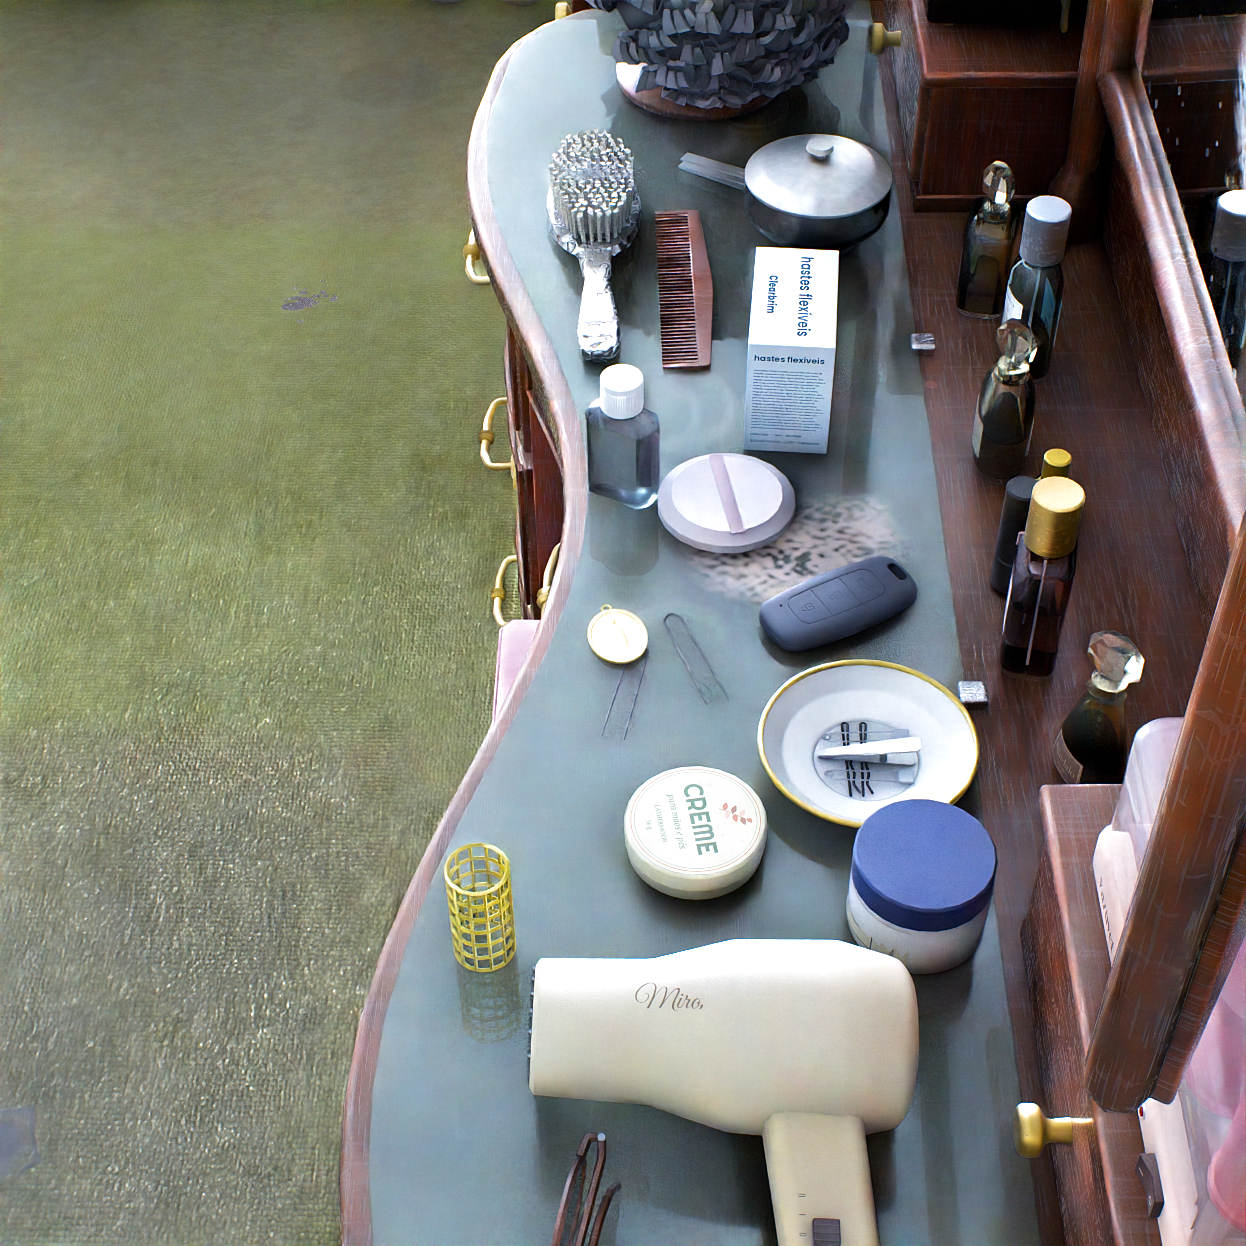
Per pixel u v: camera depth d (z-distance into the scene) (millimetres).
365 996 1829
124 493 2312
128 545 2251
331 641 2143
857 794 1004
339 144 2820
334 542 2251
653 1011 833
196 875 1927
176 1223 1674
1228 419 990
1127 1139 756
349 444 2368
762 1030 822
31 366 2478
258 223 2688
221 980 1843
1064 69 1293
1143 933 539
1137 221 1129
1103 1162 751
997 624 1099
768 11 1363
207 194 2737
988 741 1040
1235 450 974
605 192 1332
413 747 2038
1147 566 1130
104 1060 1785
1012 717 1052
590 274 1299
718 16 1351
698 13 1344
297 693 2091
